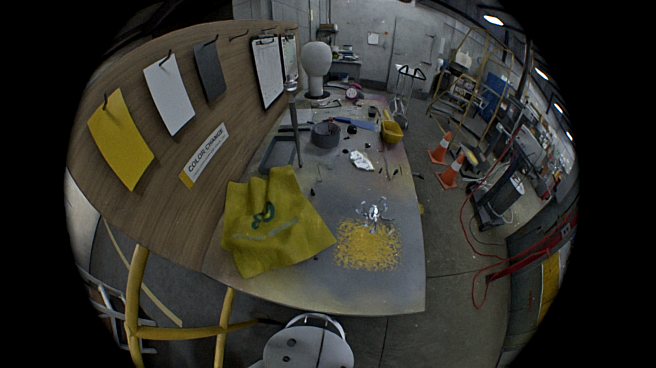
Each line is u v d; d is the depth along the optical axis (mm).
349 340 796
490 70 2349
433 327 751
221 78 288
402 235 388
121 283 611
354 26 2223
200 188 329
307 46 641
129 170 119
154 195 192
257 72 443
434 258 1128
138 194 152
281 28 491
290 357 414
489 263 965
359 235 394
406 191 473
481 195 1375
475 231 1221
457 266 1041
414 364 561
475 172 1692
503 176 895
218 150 379
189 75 205
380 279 324
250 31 323
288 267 347
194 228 311
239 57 340
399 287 307
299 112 766
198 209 326
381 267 341
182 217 272
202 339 662
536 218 562
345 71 1967
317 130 618
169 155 221
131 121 103
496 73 2104
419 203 1478
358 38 2457
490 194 1092
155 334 113
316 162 550
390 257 355
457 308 796
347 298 302
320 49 644
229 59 305
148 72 96
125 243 1014
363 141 622
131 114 105
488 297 740
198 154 306
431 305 880
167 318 668
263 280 325
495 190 1027
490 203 1170
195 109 262
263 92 521
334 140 574
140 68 79
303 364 394
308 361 405
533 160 463
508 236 1004
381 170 521
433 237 1248
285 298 302
